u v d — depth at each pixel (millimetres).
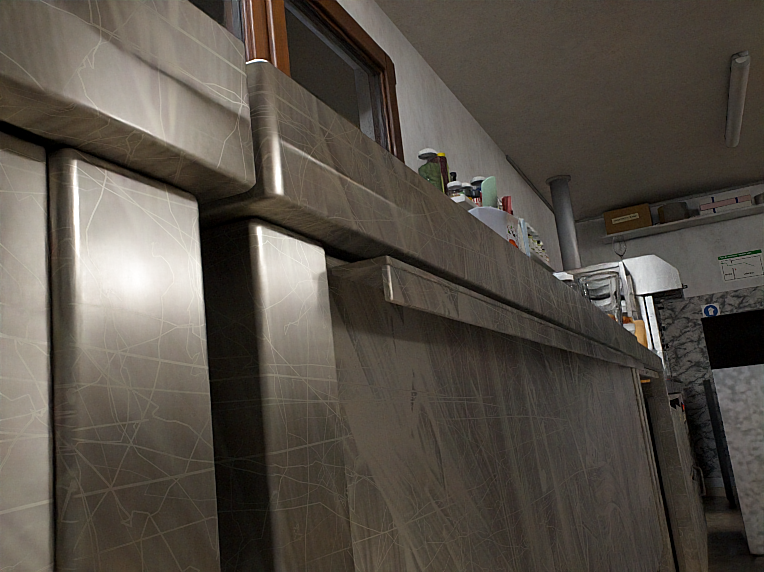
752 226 5380
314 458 194
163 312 149
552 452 491
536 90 3418
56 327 128
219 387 187
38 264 127
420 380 286
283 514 177
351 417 225
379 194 241
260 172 180
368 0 2492
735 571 3106
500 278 380
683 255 5557
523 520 391
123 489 131
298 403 192
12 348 120
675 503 1965
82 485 123
